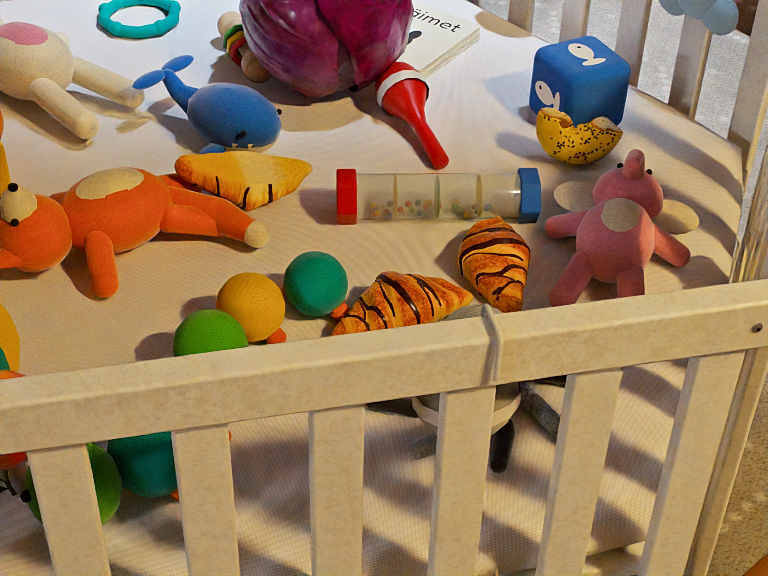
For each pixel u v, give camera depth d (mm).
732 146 1296
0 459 879
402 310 1032
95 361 1024
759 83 1280
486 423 770
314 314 1056
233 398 704
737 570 1454
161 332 1052
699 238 1171
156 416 700
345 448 757
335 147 1262
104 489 863
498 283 1075
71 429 693
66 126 1246
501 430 960
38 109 1300
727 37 2379
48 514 738
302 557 889
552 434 971
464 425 767
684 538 893
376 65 1264
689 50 1328
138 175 1102
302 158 1246
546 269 1126
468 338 719
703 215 1197
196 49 1399
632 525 929
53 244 1065
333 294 1042
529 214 1155
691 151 1274
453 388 737
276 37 1237
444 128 1292
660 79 2260
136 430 704
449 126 1295
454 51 1389
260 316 1011
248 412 713
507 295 1068
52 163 1231
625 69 1252
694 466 842
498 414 789
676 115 1328
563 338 730
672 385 1025
